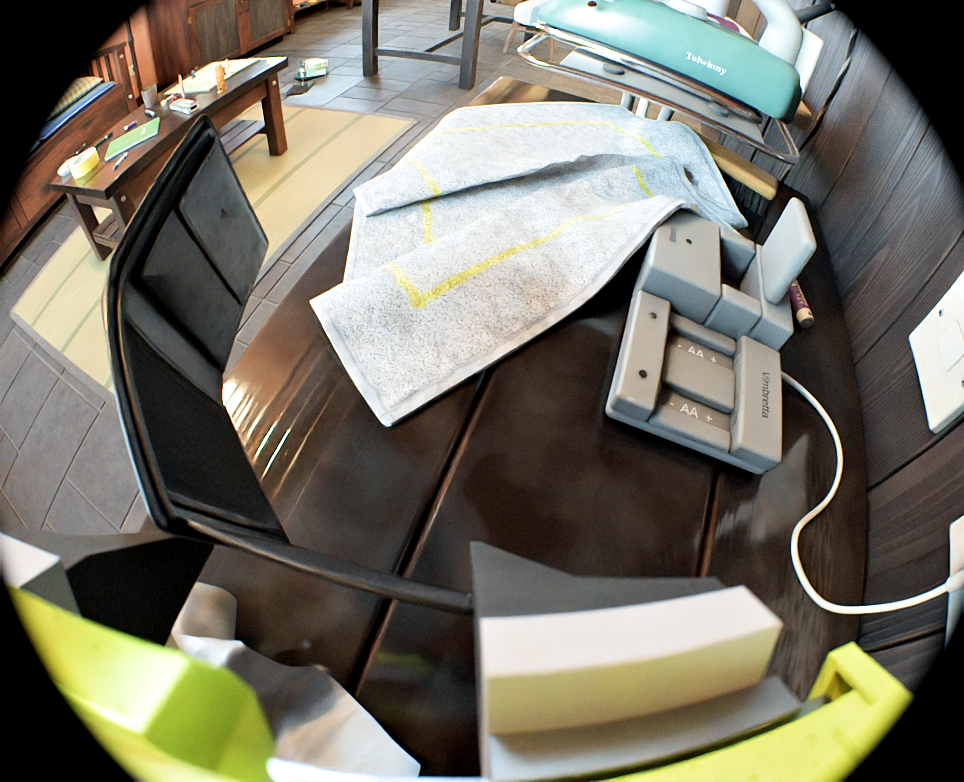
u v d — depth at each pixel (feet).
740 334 0.922
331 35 8.506
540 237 1.048
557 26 1.020
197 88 3.740
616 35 0.946
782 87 0.825
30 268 4.031
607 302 1.019
